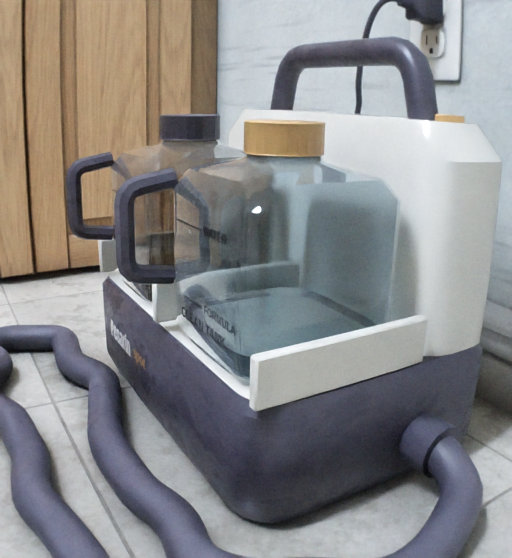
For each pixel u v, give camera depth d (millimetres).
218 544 359
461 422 436
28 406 522
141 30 859
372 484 408
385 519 381
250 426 346
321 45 497
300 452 353
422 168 376
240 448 354
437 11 521
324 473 370
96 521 376
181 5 876
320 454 363
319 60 502
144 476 382
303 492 365
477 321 418
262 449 348
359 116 435
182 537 326
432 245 385
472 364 421
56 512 340
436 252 386
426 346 406
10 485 406
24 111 838
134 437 481
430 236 385
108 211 916
